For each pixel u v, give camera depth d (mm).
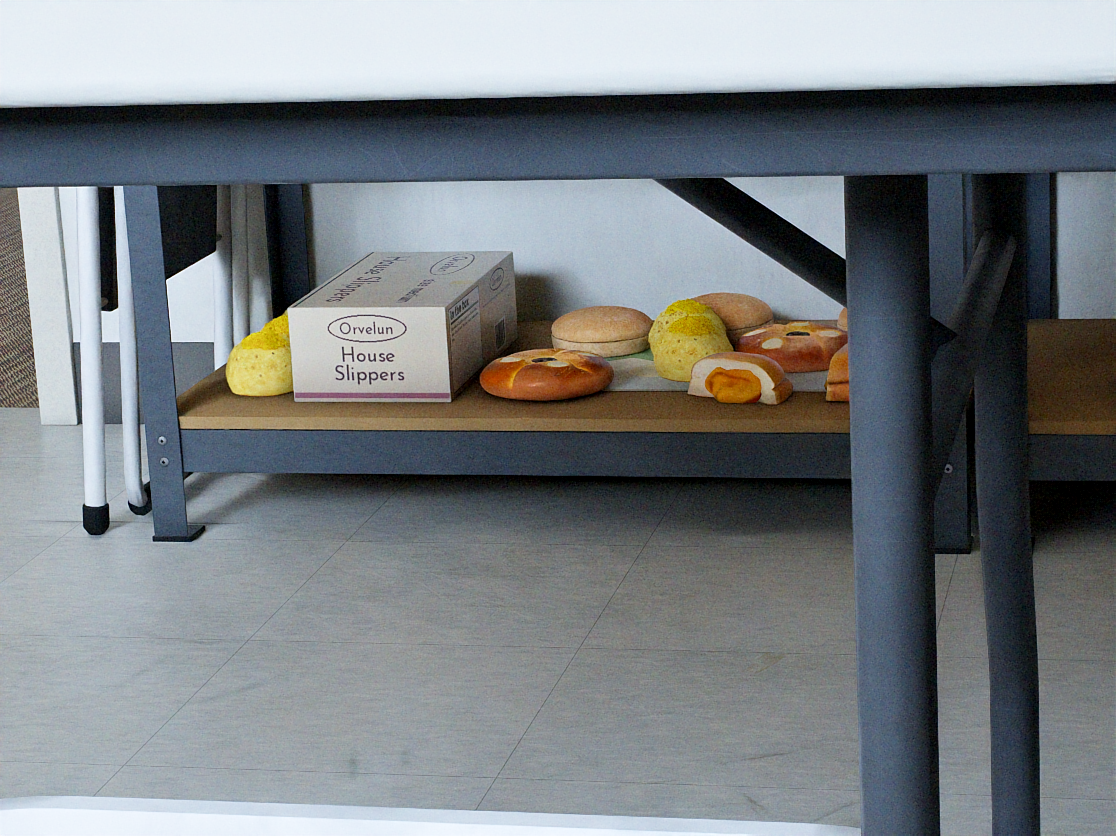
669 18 686
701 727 2222
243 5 709
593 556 2689
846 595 2531
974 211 1300
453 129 740
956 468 2616
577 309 3150
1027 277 3006
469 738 2225
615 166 733
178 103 727
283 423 2759
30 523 2906
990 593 1378
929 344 835
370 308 2773
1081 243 3007
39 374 3304
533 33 695
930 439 841
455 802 2095
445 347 2766
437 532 2796
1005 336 1305
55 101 730
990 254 1232
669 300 3124
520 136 736
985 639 2394
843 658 2365
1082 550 2627
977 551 2641
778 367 2721
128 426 2837
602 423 2686
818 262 1075
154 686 2387
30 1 722
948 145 712
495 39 697
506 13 695
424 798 2106
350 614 2552
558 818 1351
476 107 737
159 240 2734
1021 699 1421
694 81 690
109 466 3118
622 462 2691
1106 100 701
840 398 2694
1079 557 2607
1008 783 1434
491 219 3146
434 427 2725
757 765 2136
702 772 2128
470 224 3153
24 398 3463
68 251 3269
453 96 708
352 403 2797
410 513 2869
